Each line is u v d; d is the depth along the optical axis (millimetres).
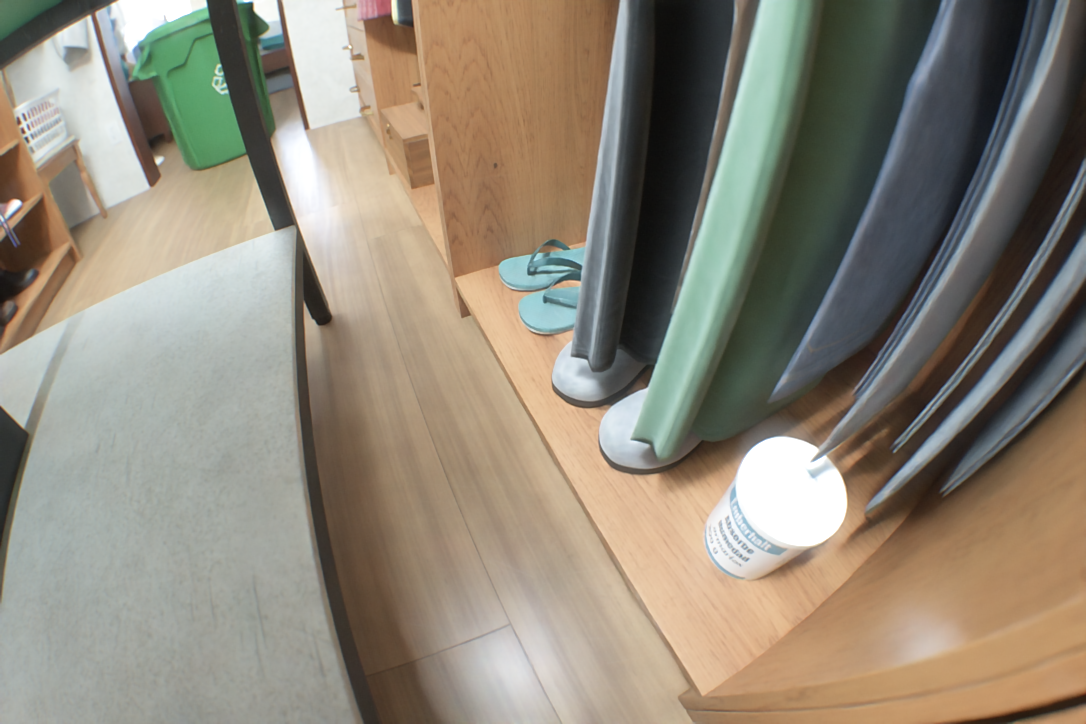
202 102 1388
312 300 781
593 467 507
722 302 263
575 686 409
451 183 642
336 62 1689
